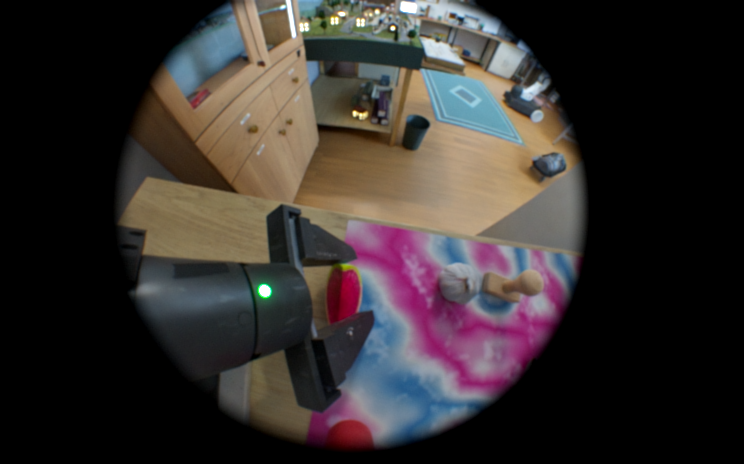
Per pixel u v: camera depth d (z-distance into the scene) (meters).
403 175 1.384
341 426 0.122
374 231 0.242
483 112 1.971
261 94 0.616
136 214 0.250
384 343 0.175
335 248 0.169
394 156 1.484
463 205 1.257
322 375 0.093
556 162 1.224
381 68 1.831
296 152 1.084
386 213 1.220
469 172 1.423
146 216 0.248
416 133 1.333
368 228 0.244
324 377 0.092
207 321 0.050
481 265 0.216
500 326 0.175
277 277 0.091
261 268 0.090
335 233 0.241
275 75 0.665
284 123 0.858
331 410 0.138
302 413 0.136
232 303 0.062
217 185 0.598
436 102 1.989
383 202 1.262
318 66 1.936
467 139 1.652
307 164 1.320
